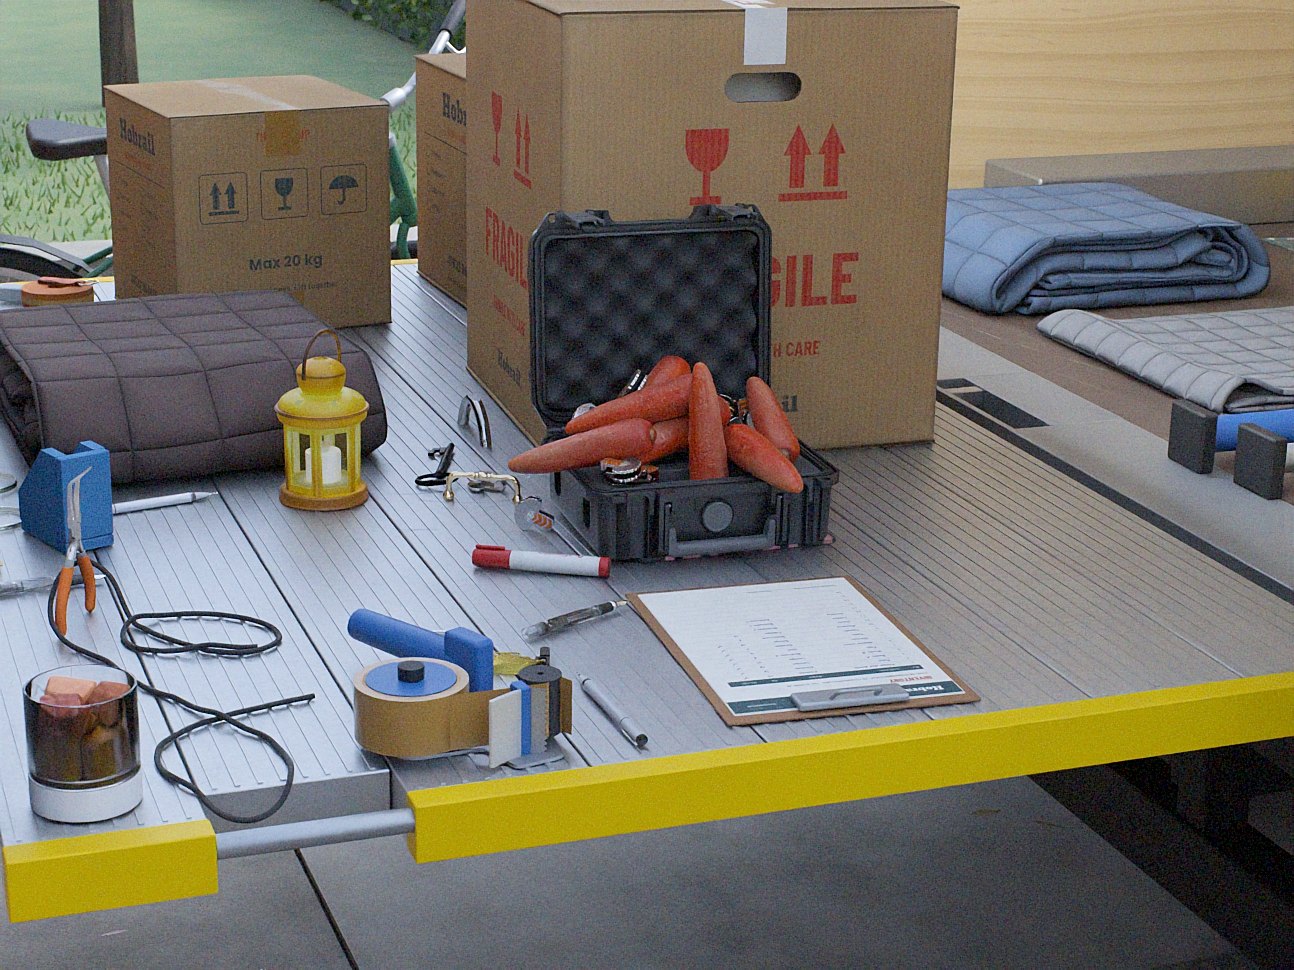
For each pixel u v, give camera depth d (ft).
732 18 8.336
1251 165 13.266
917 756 6.441
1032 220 11.367
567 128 8.277
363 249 10.573
